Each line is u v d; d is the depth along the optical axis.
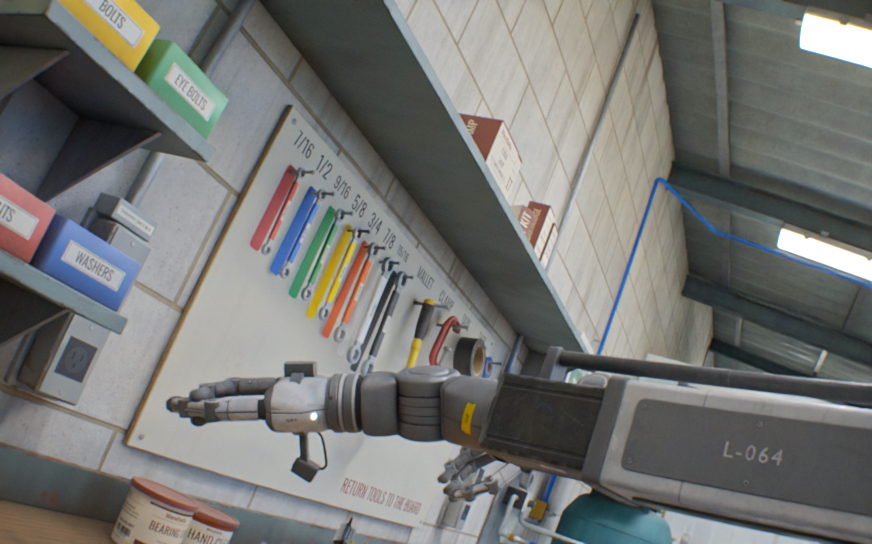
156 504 0.951
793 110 3.135
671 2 2.922
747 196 3.832
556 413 0.605
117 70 0.703
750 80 3.119
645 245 3.894
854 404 7.370
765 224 4.187
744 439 0.493
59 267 0.706
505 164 1.564
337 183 1.380
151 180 0.973
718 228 4.606
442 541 2.323
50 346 0.861
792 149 3.433
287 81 1.211
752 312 5.155
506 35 1.882
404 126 1.330
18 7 0.638
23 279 0.662
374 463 1.764
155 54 0.763
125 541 0.937
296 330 1.373
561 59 2.252
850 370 7.070
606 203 3.045
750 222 4.334
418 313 1.784
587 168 2.717
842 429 0.455
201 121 0.833
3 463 0.856
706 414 0.519
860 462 0.438
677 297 5.263
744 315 5.131
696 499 0.496
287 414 0.701
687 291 5.381
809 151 3.384
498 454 0.641
